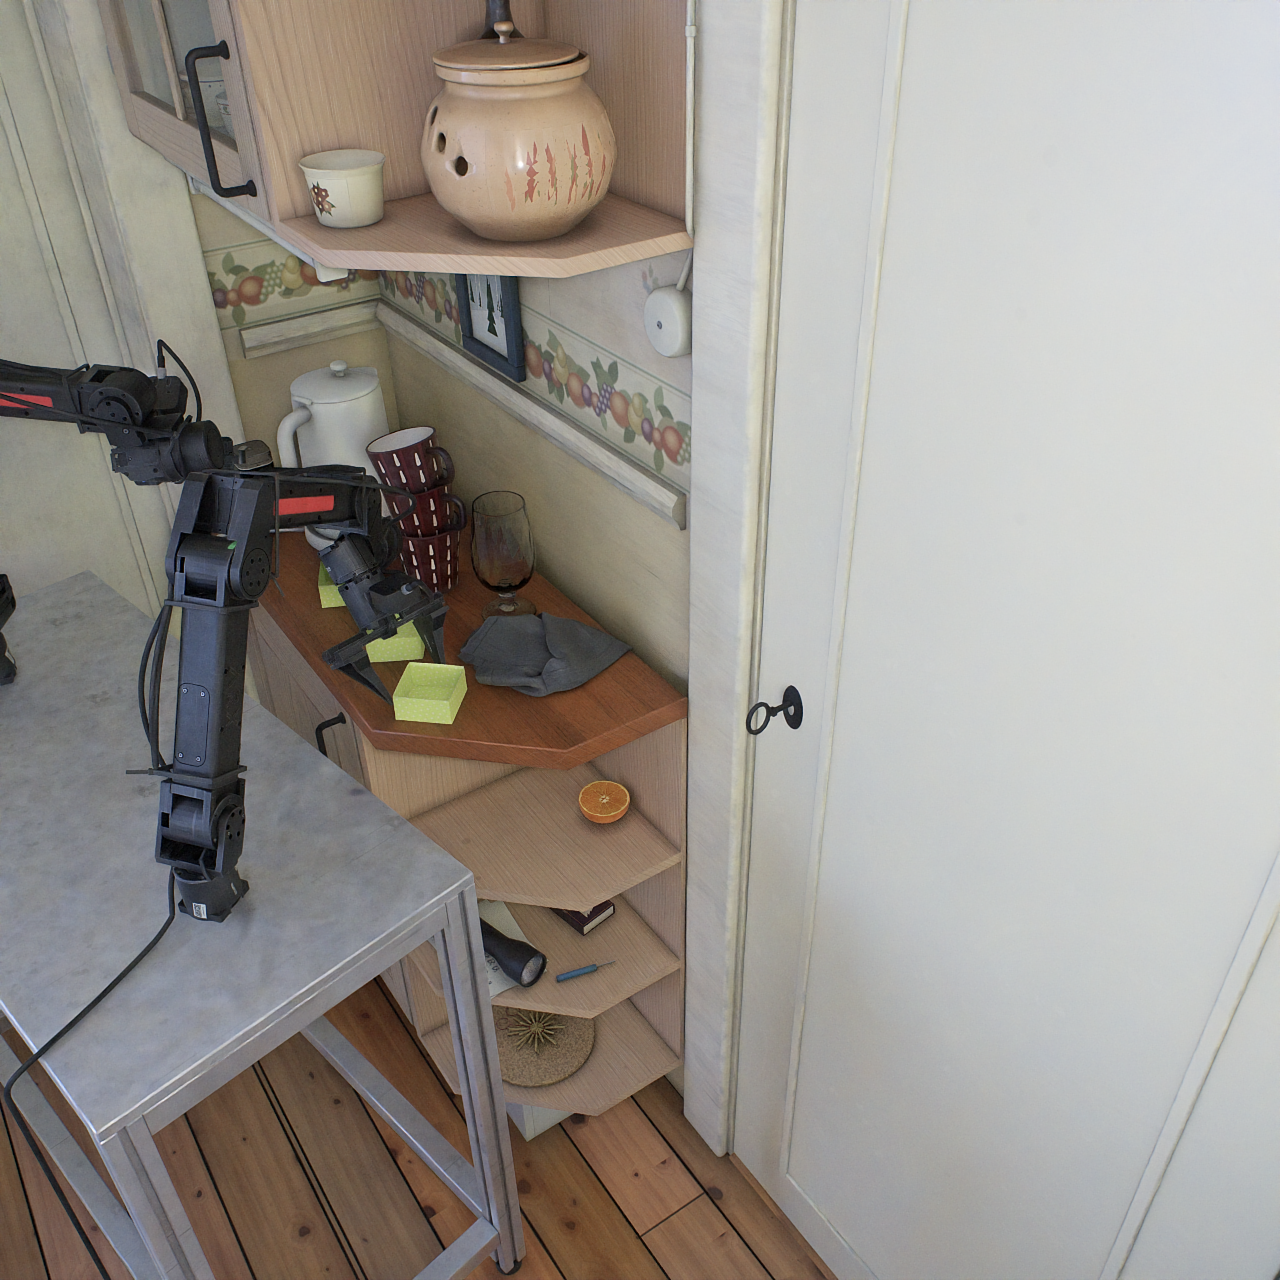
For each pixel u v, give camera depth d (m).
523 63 1.015
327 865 1.321
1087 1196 1.187
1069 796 1.015
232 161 1.241
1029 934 1.122
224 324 1.786
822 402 1.105
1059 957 1.098
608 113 1.203
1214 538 0.814
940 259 0.929
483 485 1.825
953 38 0.849
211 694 1.188
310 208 1.197
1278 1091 0.936
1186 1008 0.987
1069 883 1.052
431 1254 1.812
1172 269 0.772
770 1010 1.635
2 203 1.687
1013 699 1.031
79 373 1.386
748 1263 1.792
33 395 1.361
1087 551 0.908
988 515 0.981
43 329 1.795
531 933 1.796
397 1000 1.990
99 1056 1.124
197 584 1.176
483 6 1.199
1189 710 0.881
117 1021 1.156
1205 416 0.788
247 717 1.538
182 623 1.187
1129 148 0.768
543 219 1.077
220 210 1.705
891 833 1.251
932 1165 1.417
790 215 1.053
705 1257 1.801
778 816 1.435
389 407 2.010
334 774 1.444
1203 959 0.953
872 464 1.077
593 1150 1.946
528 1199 1.880
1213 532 0.813
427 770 1.659
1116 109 0.766
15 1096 1.890
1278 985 0.900
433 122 1.071
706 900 1.627
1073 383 0.866
